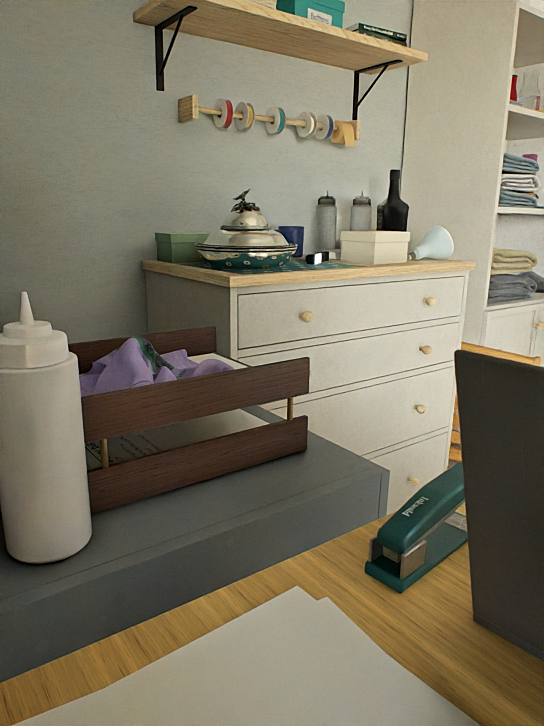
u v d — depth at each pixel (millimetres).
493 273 1893
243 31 1428
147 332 1583
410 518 446
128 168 1444
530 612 348
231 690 336
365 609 412
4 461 491
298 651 368
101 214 1429
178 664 355
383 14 1828
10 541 517
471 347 1765
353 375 1463
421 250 1642
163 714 319
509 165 1816
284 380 726
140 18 1337
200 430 819
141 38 1386
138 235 1502
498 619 376
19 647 474
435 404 1717
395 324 1517
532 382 268
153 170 1485
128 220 1476
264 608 408
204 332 926
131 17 1360
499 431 298
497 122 1695
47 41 1263
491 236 1772
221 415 881
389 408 1585
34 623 477
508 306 1927
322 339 1367
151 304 1520
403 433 1652
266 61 1611
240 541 601
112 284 1490
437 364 1676
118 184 1438
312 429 1417
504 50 1641
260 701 329
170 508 627
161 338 881
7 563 522
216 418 868
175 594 564
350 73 1802
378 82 1882
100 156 1394
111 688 336
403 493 1723
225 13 1299
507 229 2412
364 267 1397
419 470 1747
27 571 511
